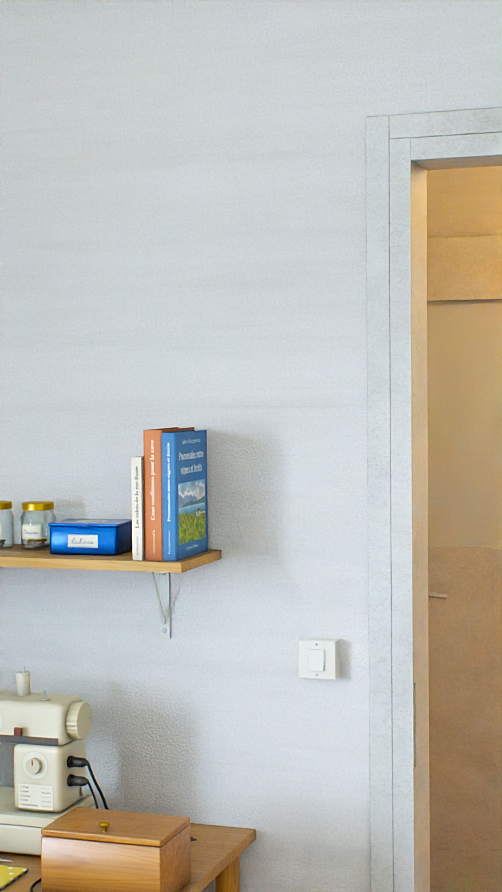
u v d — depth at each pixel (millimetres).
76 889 2501
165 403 2911
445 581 4219
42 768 2730
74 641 2997
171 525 2706
